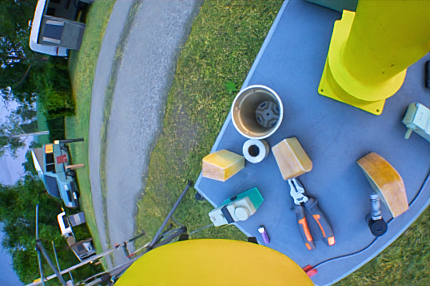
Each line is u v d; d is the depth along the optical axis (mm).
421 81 147
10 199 7460
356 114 232
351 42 122
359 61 126
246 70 958
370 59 106
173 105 1369
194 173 1313
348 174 249
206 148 1208
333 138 261
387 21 54
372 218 198
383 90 152
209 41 1086
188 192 1378
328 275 268
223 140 400
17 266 3196
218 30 1030
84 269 16786
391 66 92
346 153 249
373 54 96
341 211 258
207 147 1187
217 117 1122
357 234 236
